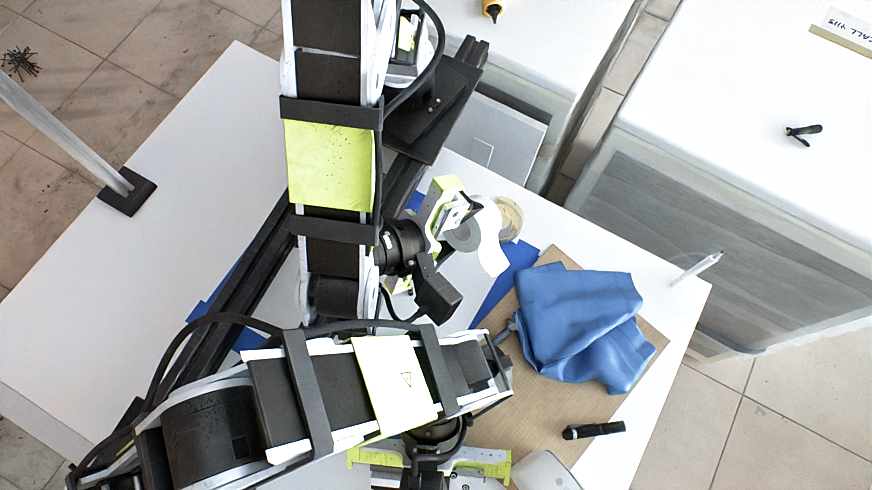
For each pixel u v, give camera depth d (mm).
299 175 441
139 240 779
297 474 680
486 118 1050
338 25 376
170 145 833
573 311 743
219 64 886
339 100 407
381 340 407
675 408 1595
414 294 764
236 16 2034
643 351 732
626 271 785
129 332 734
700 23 1010
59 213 1745
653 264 790
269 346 343
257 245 739
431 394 436
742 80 968
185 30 2005
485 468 609
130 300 749
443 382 448
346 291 504
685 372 1631
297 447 295
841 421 1596
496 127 1056
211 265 769
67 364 717
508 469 605
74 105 1883
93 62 1945
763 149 921
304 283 505
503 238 782
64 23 2000
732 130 932
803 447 1568
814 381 1634
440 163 836
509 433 700
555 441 698
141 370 717
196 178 815
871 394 1626
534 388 720
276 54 1981
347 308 508
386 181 778
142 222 788
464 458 606
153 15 2024
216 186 812
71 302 745
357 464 686
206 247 778
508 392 538
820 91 965
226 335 698
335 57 389
